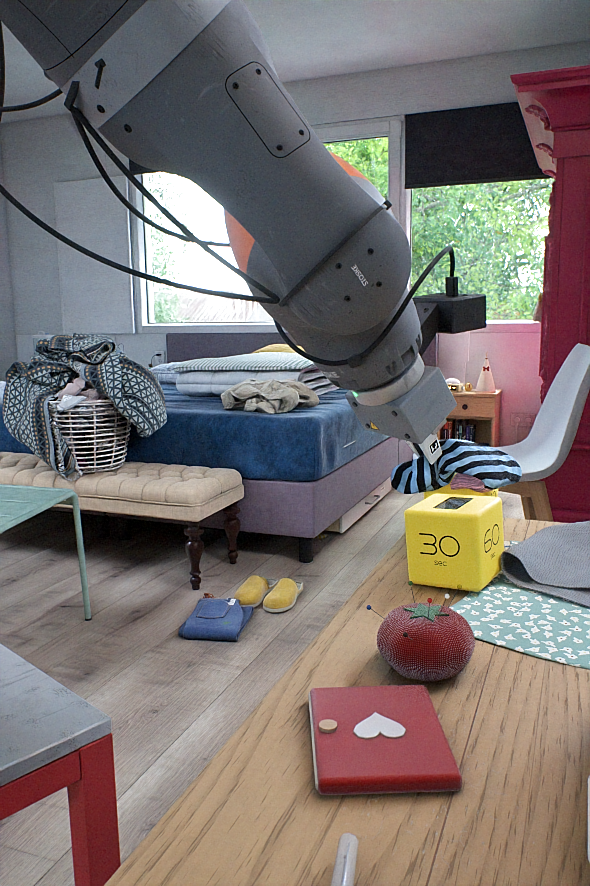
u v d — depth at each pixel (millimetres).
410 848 307
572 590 589
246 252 555
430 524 592
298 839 313
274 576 2747
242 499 2904
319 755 358
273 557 2967
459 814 328
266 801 338
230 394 3015
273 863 299
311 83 4857
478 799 338
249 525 2912
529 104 2949
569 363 2562
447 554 588
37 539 3244
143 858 303
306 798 340
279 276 512
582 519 3085
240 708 1814
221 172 478
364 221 496
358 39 4177
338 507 3077
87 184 5589
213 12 454
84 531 3361
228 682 1945
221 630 2193
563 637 506
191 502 2524
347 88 4774
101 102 471
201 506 2546
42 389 2765
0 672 728
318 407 3051
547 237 3030
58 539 3241
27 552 3061
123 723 1751
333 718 391
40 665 2051
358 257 506
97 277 5693
